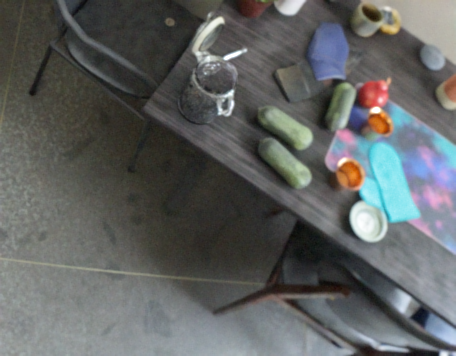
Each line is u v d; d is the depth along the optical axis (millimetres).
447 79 1223
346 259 1250
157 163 1855
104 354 1539
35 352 1536
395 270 978
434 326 1161
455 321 919
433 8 1235
